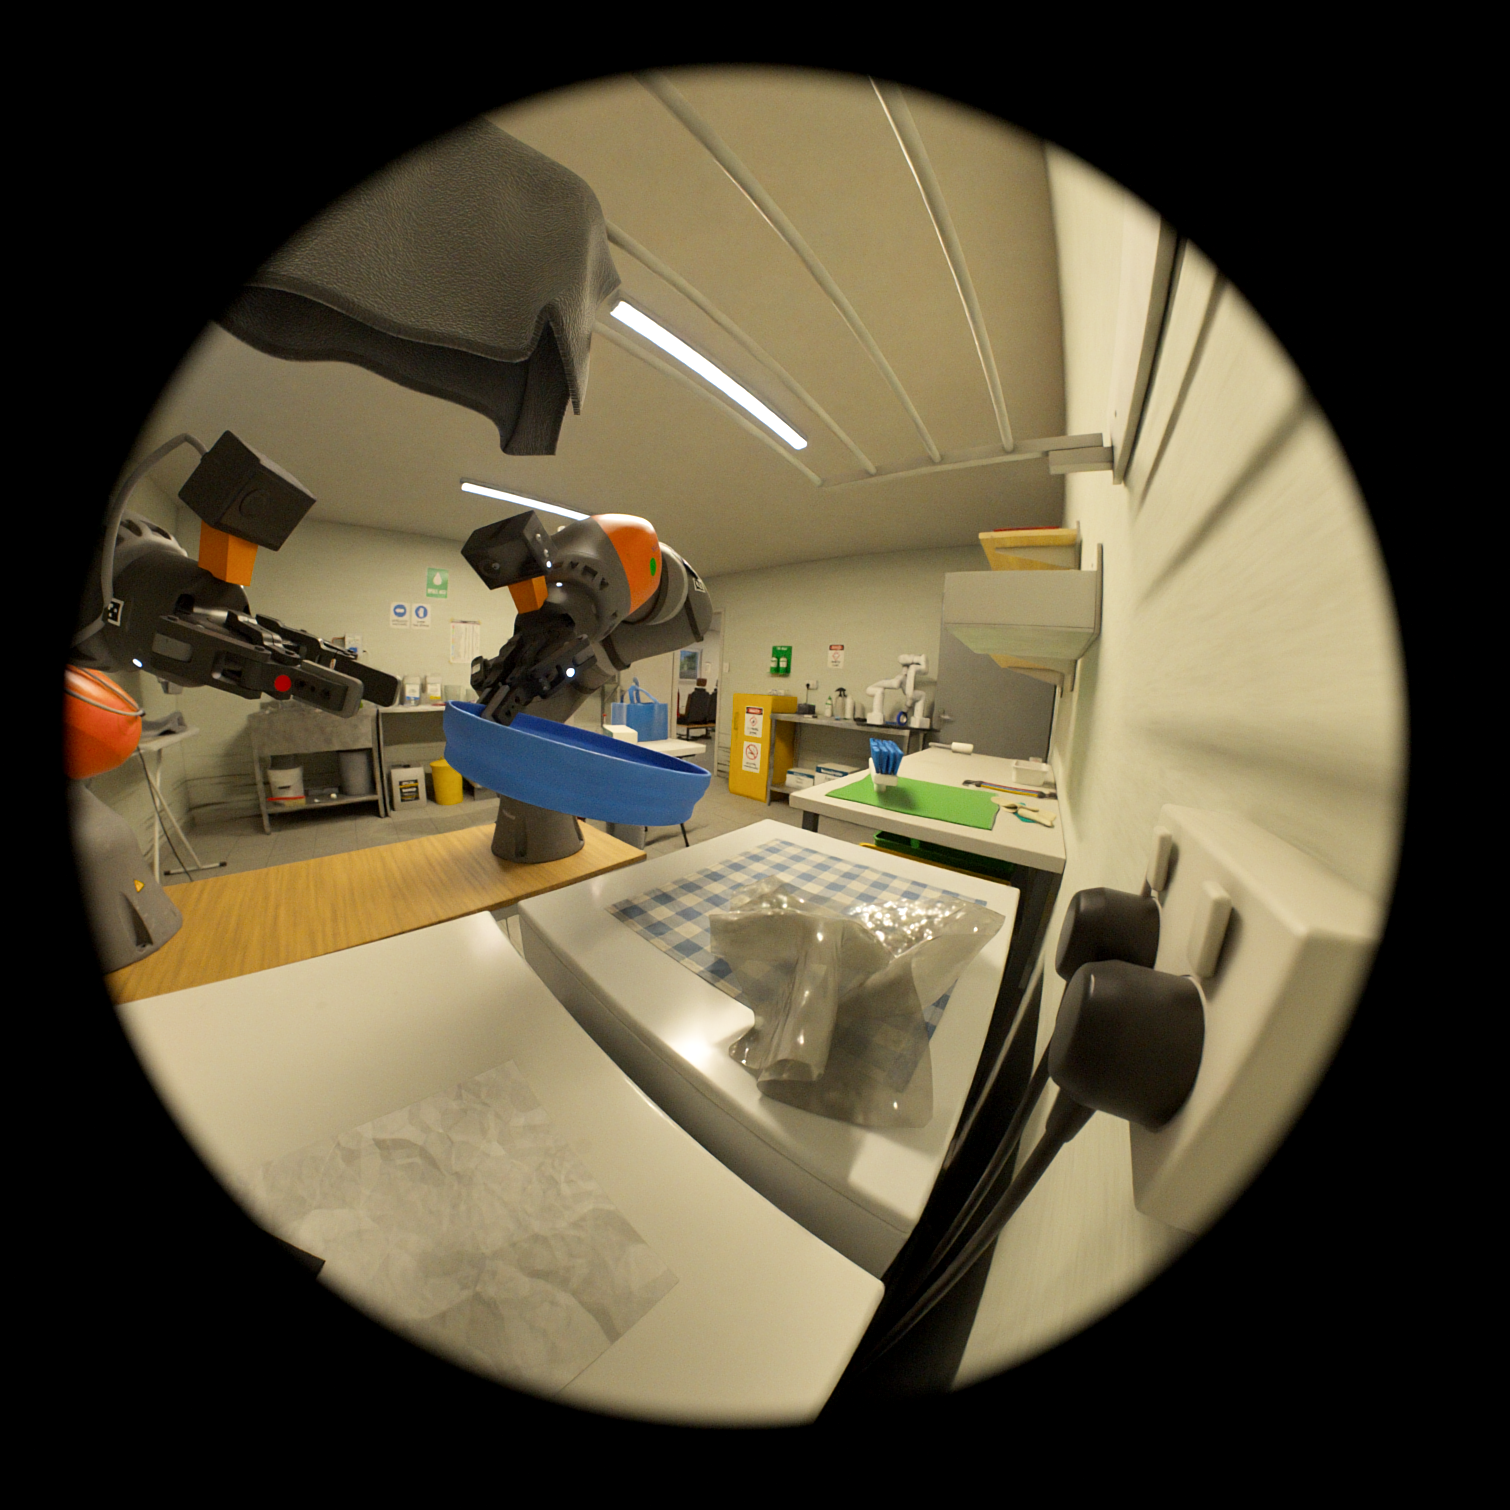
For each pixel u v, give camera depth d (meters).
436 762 3.254
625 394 1.540
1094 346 0.406
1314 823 0.067
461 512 2.727
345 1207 0.127
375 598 2.895
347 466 1.766
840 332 1.125
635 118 0.444
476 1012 0.314
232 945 0.394
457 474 2.127
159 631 0.102
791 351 1.252
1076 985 0.090
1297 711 0.081
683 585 0.652
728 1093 0.269
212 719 2.021
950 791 1.093
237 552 0.148
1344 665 0.059
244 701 2.199
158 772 1.231
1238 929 0.057
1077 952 0.115
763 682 4.598
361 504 2.292
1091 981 0.082
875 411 1.570
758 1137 0.247
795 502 2.693
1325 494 0.060
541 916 0.492
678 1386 0.087
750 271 0.896
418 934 0.406
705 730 10.090
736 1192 0.190
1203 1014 0.060
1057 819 0.846
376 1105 0.198
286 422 1.236
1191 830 0.095
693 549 3.912
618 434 1.876
